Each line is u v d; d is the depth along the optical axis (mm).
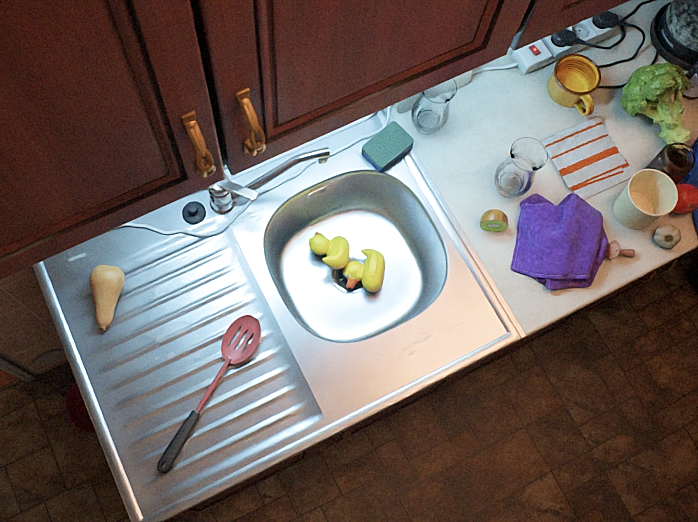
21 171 726
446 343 1478
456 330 1487
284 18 706
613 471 2188
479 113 1656
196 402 1445
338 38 781
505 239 1550
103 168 792
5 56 579
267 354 1476
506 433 2230
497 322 1492
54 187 779
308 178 1607
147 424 1430
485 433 2231
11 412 2264
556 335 2335
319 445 1519
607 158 1609
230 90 761
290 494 2175
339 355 1472
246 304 1515
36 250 868
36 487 2186
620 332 2336
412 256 1696
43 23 567
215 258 1549
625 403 2258
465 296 1512
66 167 757
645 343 2322
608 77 1686
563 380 2285
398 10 787
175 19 625
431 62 929
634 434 2225
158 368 1469
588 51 1711
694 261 2416
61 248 893
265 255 1549
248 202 1581
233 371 1464
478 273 1525
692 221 1561
